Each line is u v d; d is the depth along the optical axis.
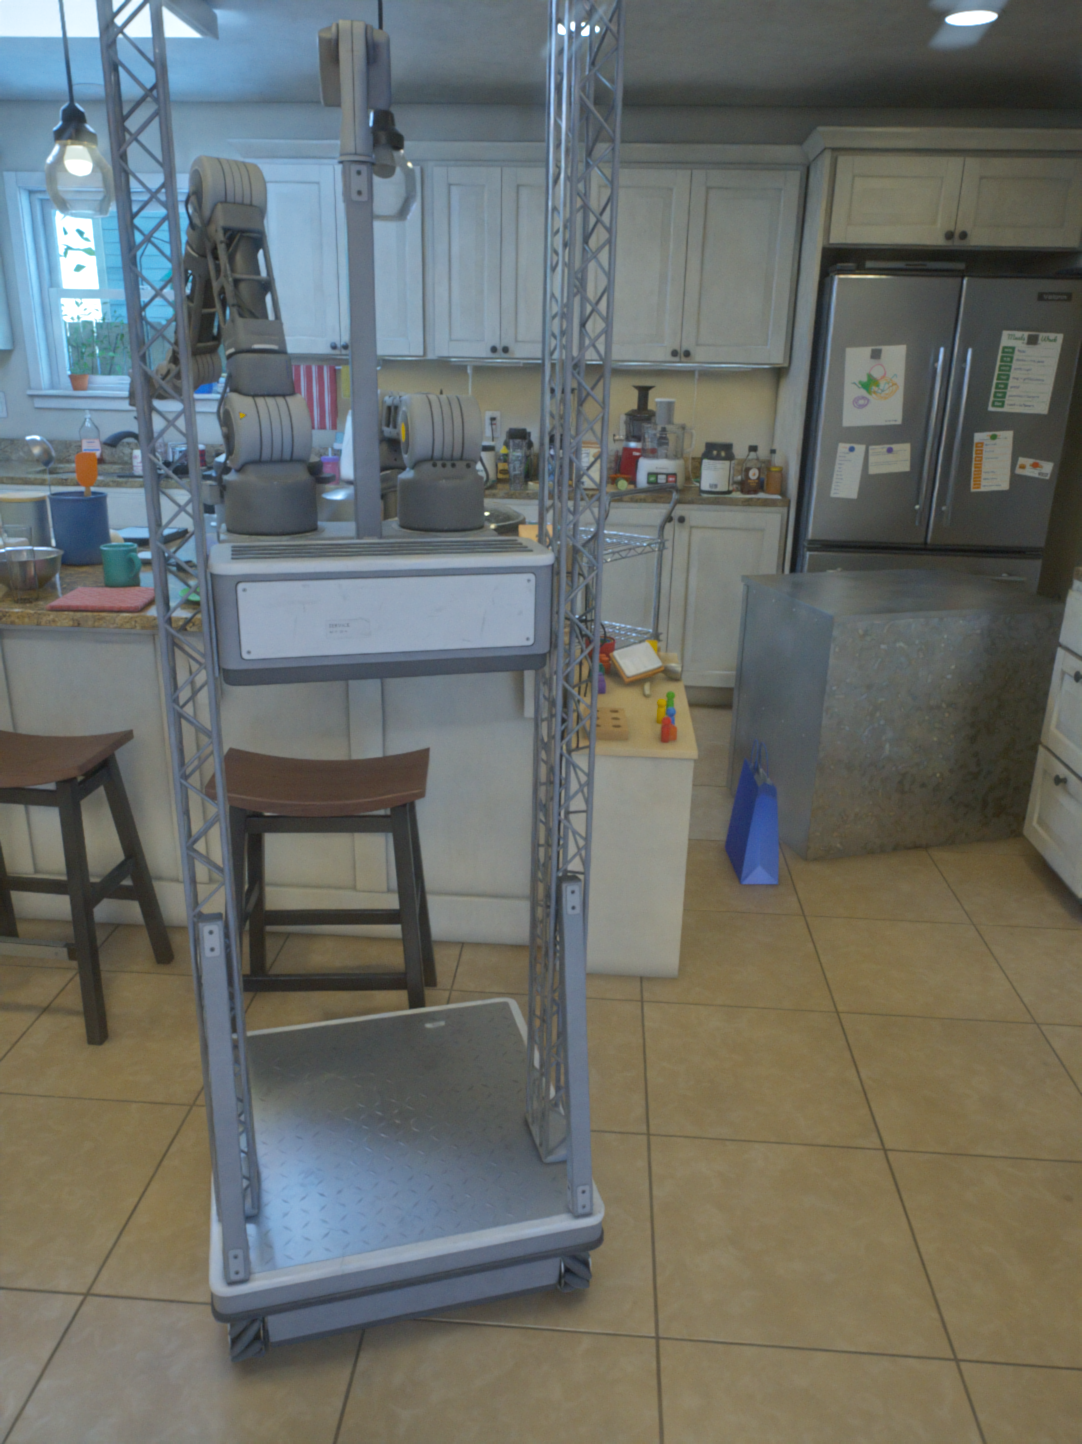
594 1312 1.688
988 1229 1.867
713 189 4.227
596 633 1.460
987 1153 2.047
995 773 3.317
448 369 4.828
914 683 3.125
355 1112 1.851
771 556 4.351
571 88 1.334
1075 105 4.265
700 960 2.684
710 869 3.165
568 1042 1.598
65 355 5.007
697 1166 1.998
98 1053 2.281
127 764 2.661
